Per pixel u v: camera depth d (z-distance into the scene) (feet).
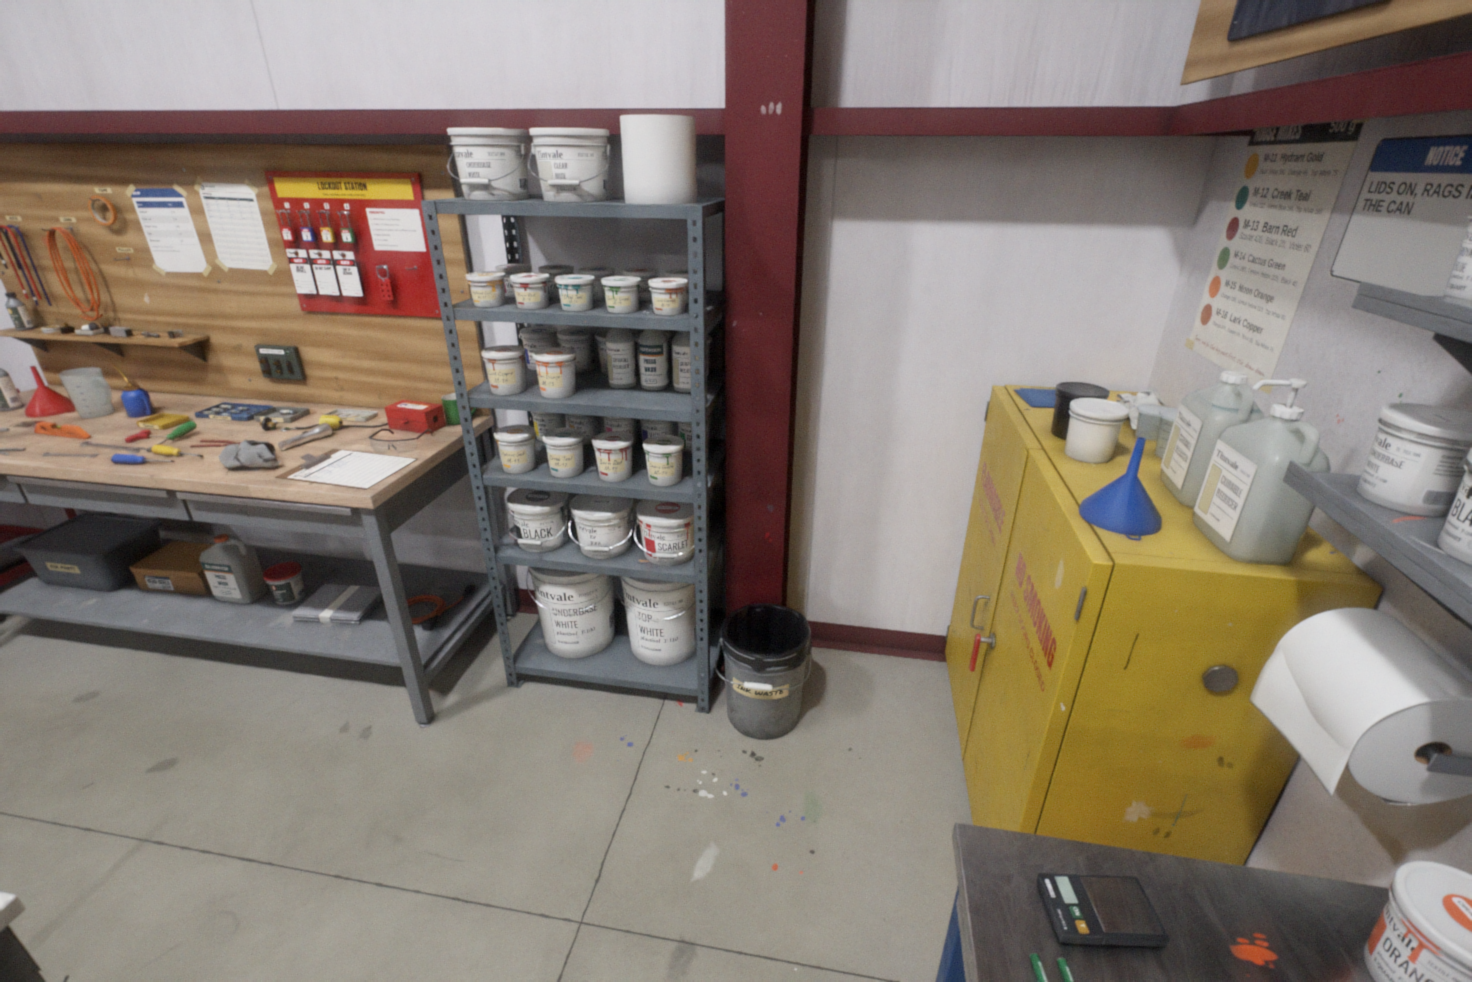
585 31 6.468
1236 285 5.474
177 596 8.700
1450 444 2.861
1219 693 4.190
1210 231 5.960
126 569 8.878
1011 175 6.368
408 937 5.541
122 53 7.316
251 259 7.871
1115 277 6.583
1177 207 6.248
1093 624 4.144
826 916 5.722
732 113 5.713
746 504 7.372
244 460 6.627
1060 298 6.748
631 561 7.279
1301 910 2.766
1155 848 4.812
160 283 8.220
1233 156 5.686
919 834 6.428
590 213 5.653
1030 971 2.549
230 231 7.766
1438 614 3.421
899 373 7.343
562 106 6.785
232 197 7.585
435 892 5.883
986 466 7.084
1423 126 3.762
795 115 5.639
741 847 6.292
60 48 7.409
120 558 8.778
